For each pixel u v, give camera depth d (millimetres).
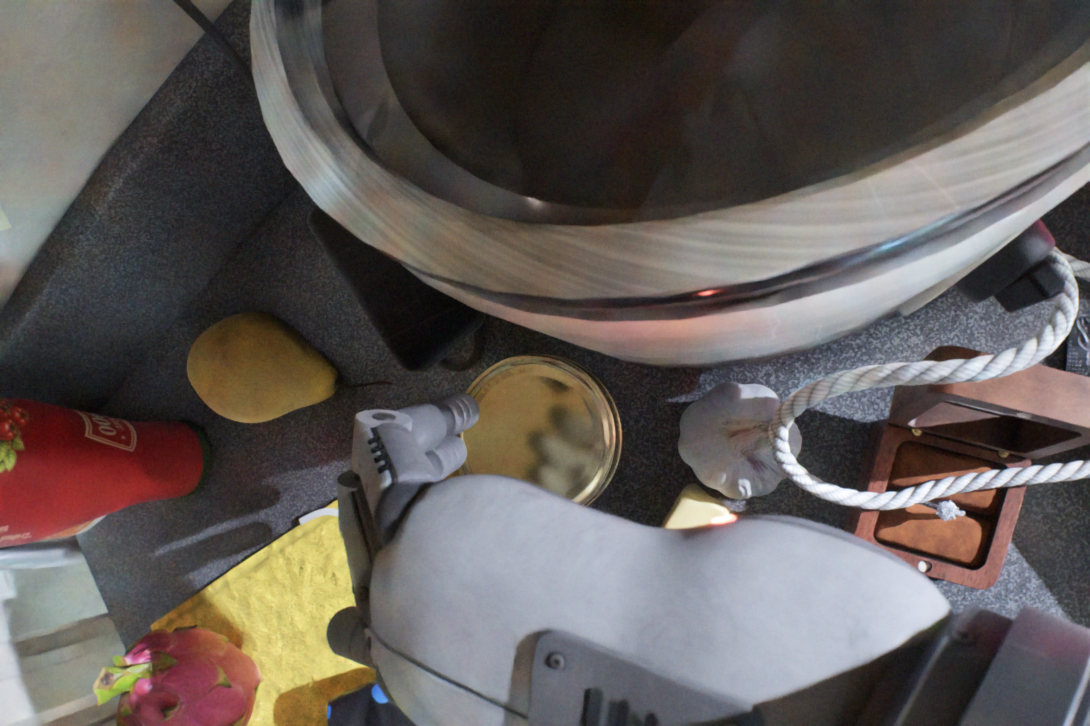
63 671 1115
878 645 81
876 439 239
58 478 266
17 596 1102
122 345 379
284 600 345
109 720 1291
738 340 158
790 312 129
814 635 83
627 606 96
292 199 364
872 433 250
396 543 119
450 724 116
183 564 381
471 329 196
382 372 335
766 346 183
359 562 140
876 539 233
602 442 278
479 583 107
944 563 220
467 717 112
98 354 371
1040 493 229
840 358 259
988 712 64
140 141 275
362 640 177
